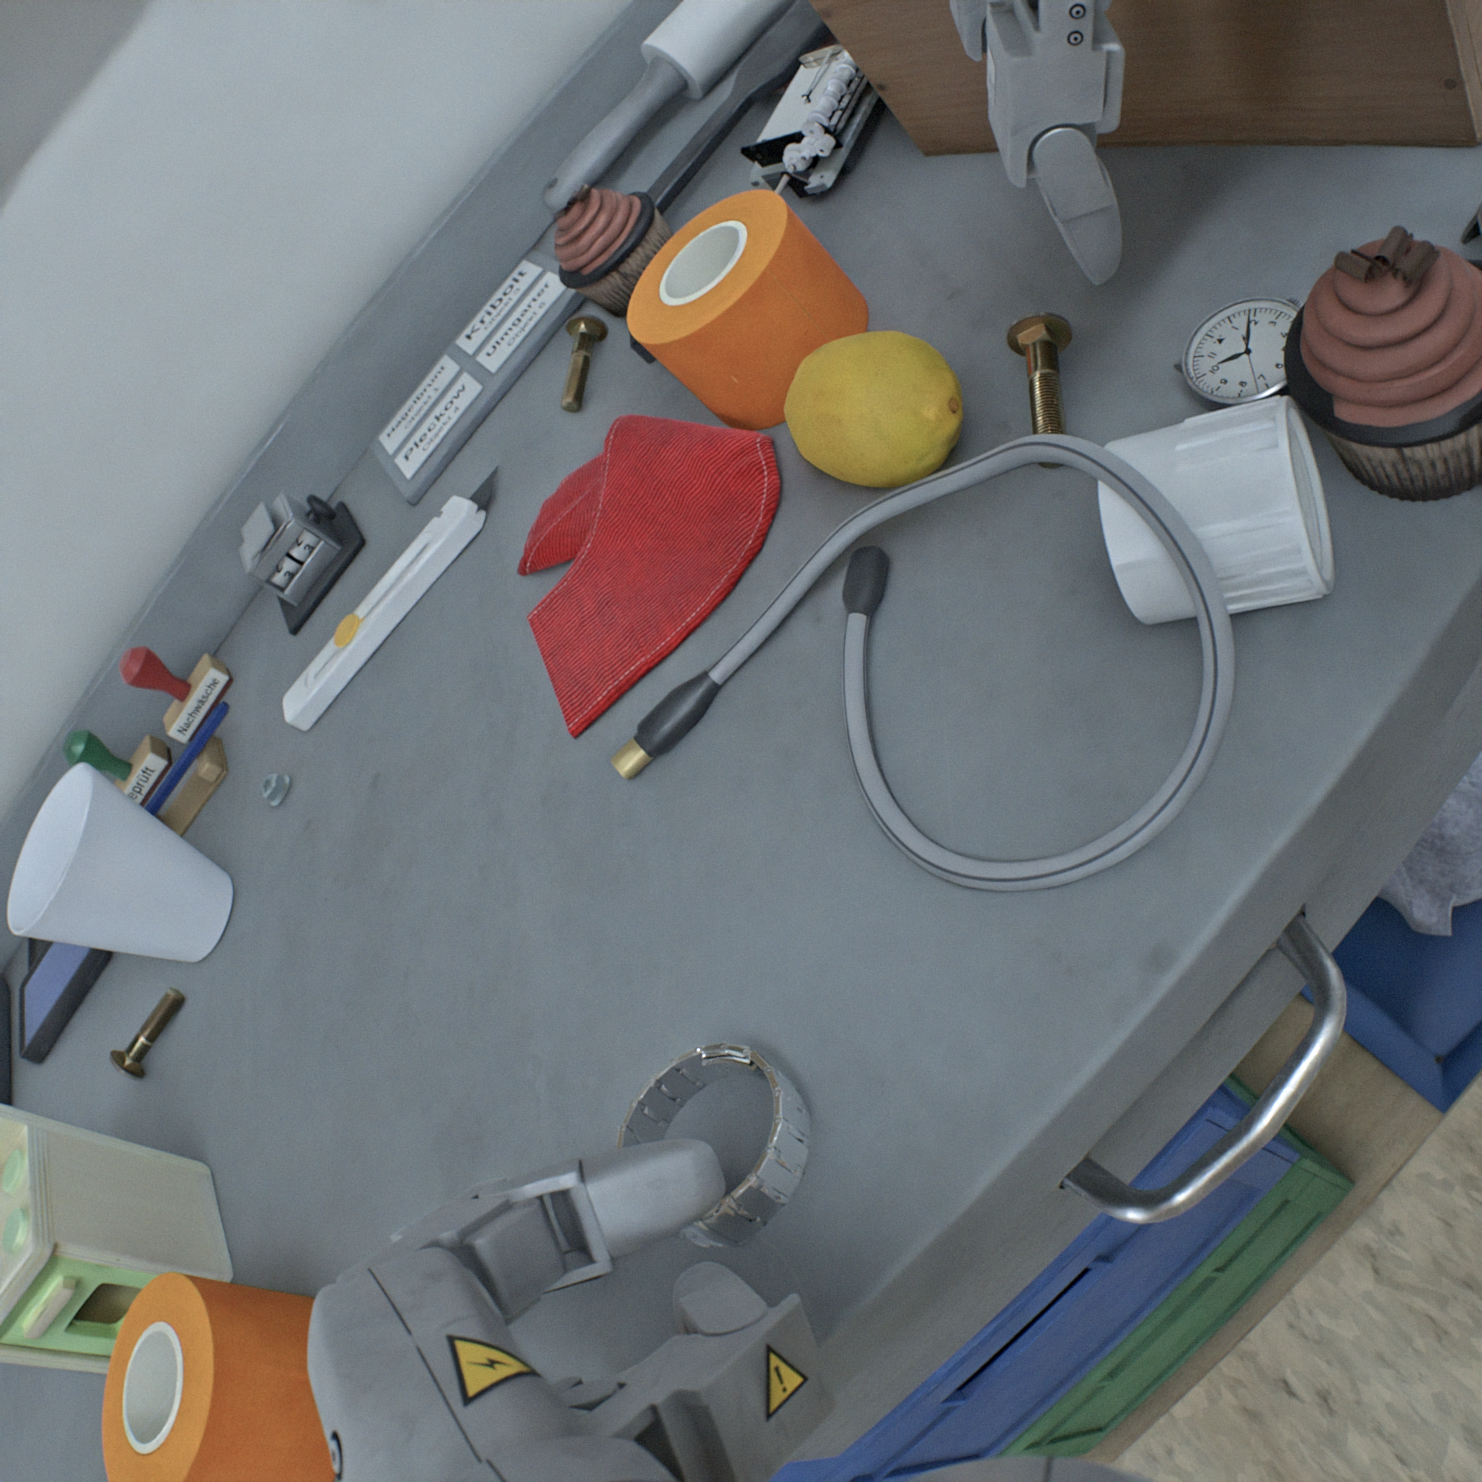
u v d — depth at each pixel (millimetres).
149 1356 341
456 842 462
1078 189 246
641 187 669
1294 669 267
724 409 459
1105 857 271
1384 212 308
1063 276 390
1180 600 268
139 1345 338
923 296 437
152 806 649
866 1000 303
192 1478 295
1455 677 261
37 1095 633
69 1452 435
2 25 540
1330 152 333
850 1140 284
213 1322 324
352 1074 433
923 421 353
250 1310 341
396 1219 376
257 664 695
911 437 355
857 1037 299
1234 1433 820
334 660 586
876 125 525
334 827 533
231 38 606
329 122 659
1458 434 230
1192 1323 685
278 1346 335
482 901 432
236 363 702
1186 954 252
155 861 526
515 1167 354
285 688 648
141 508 713
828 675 373
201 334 683
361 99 662
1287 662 269
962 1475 105
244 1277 415
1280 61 315
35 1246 357
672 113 702
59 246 614
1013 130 232
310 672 601
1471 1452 711
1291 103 328
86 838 490
